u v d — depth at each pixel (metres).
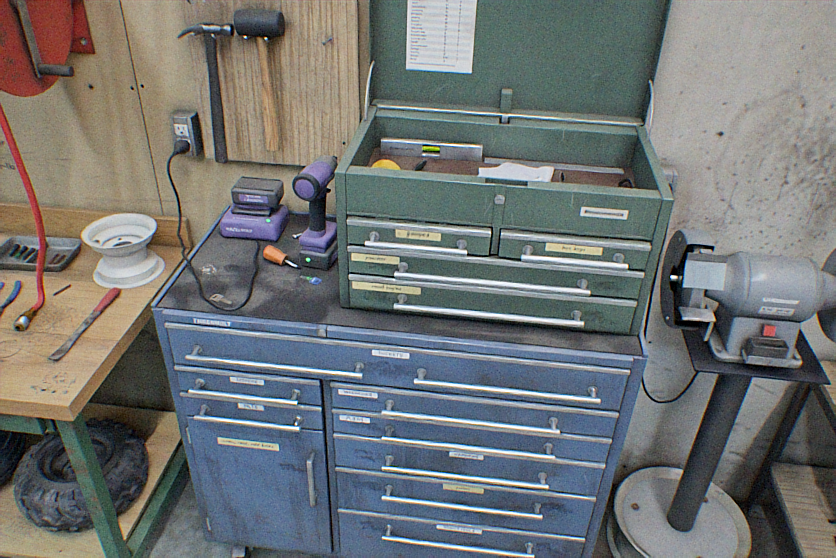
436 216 1.320
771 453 2.078
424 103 1.607
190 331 1.463
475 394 1.463
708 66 1.514
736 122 1.574
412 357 1.428
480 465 1.583
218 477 1.723
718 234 1.734
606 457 1.520
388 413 1.474
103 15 1.616
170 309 1.458
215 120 1.629
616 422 1.477
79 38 1.649
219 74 1.629
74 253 1.867
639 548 1.943
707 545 1.973
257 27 1.491
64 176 1.876
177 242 1.929
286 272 1.582
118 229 1.833
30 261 1.830
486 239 1.320
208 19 1.560
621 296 1.354
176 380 1.569
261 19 1.485
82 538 1.879
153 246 1.941
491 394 1.458
